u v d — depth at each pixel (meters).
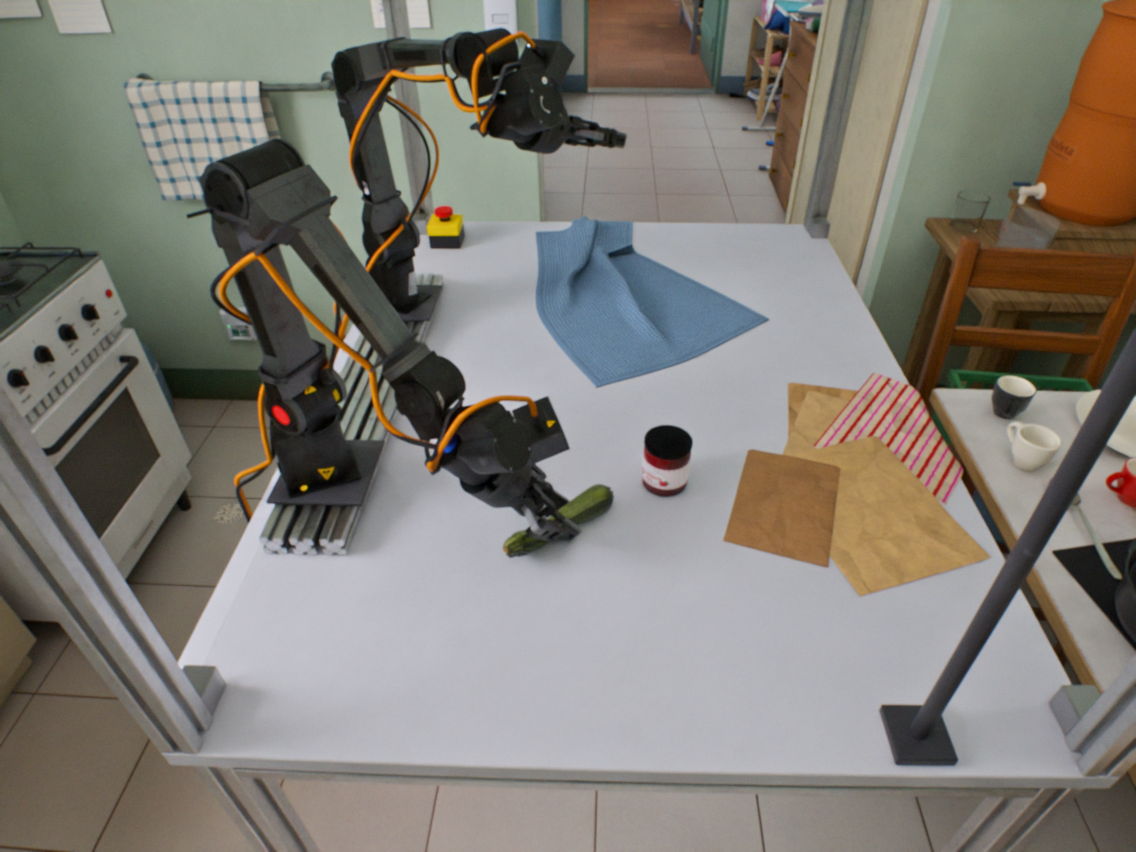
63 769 1.502
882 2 2.119
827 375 1.209
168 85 1.782
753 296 1.420
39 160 1.998
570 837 1.402
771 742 0.716
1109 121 1.482
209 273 2.208
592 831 1.411
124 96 1.878
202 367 2.439
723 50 5.376
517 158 1.944
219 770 0.749
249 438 2.356
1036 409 1.223
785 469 1.022
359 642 0.810
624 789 0.744
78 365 1.583
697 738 0.721
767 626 0.824
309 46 1.785
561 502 0.947
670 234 1.645
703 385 1.189
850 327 1.328
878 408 1.132
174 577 1.908
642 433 1.094
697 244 1.604
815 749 0.710
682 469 0.960
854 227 2.344
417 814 1.436
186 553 1.973
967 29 1.693
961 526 0.939
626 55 6.605
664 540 0.926
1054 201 1.628
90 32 1.773
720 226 1.679
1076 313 1.675
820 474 1.013
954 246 1.810
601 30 7.520
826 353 1.261
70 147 1.971
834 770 0.694
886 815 1.427
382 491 0.999
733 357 1.253
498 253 1.574
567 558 0.904
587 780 0.711
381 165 1.177
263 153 0.696
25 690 1.646
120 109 1.900
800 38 3.334
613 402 1.154
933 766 0.695
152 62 1.822
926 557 0.899
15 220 2.119
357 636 0.816
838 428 1.094
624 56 6.574
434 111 1.874
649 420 1.118
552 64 0.917
